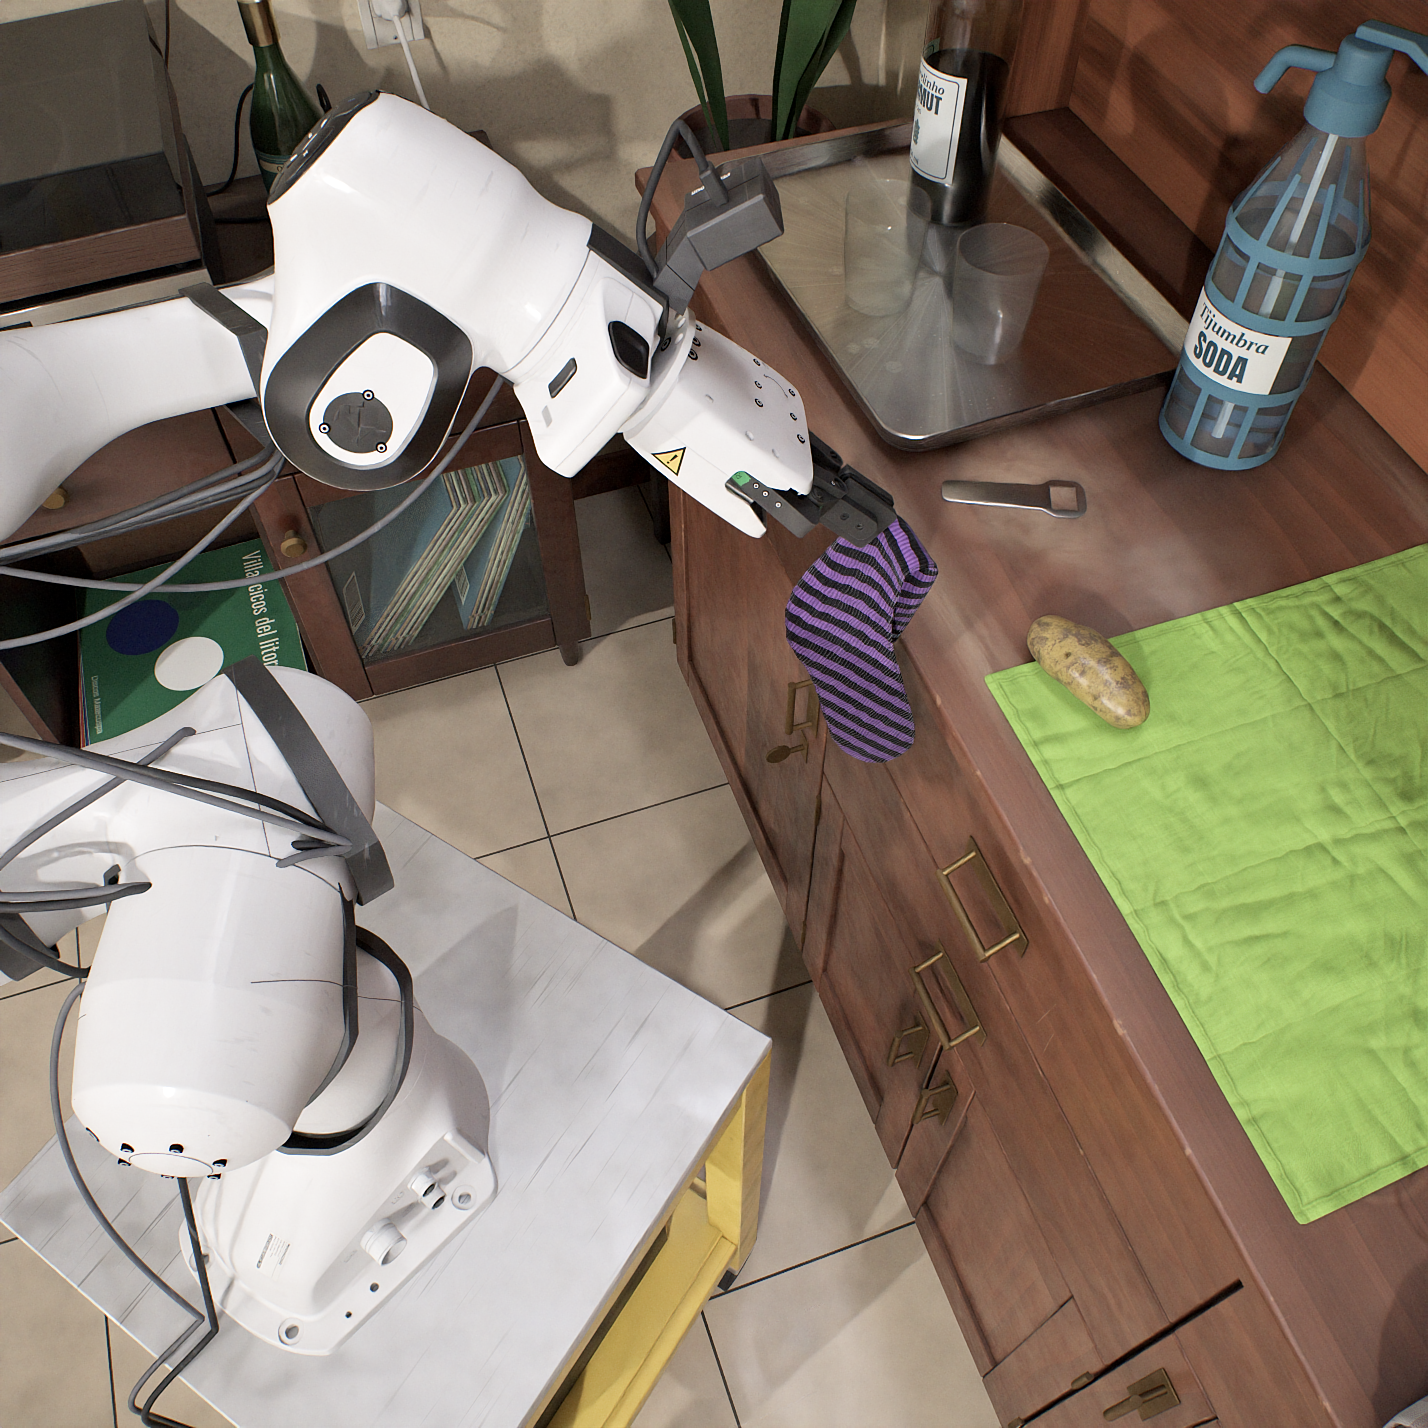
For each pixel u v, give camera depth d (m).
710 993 1.676
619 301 0.604
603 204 1.797
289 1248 0.761
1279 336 0.881
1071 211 1.161
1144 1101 0.716
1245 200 0.851
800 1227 1.500
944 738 0.865
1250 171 1.080
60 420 0.650
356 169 0.549
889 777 1.055
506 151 1.686
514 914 0.977
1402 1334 0.626
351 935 0.610
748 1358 1.416
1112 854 0.789
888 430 0.980
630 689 1.971
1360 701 0.857
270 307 0.682
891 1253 1.482
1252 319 0.879
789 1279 1.466
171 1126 0.516
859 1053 1.453
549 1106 0.889
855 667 0.849
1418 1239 0.653
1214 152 1.117
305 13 1.465
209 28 1.441
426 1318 0.807
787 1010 1.662
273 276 0.686
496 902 0.983
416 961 0.954
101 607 1.904
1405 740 0.839
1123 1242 0.840
